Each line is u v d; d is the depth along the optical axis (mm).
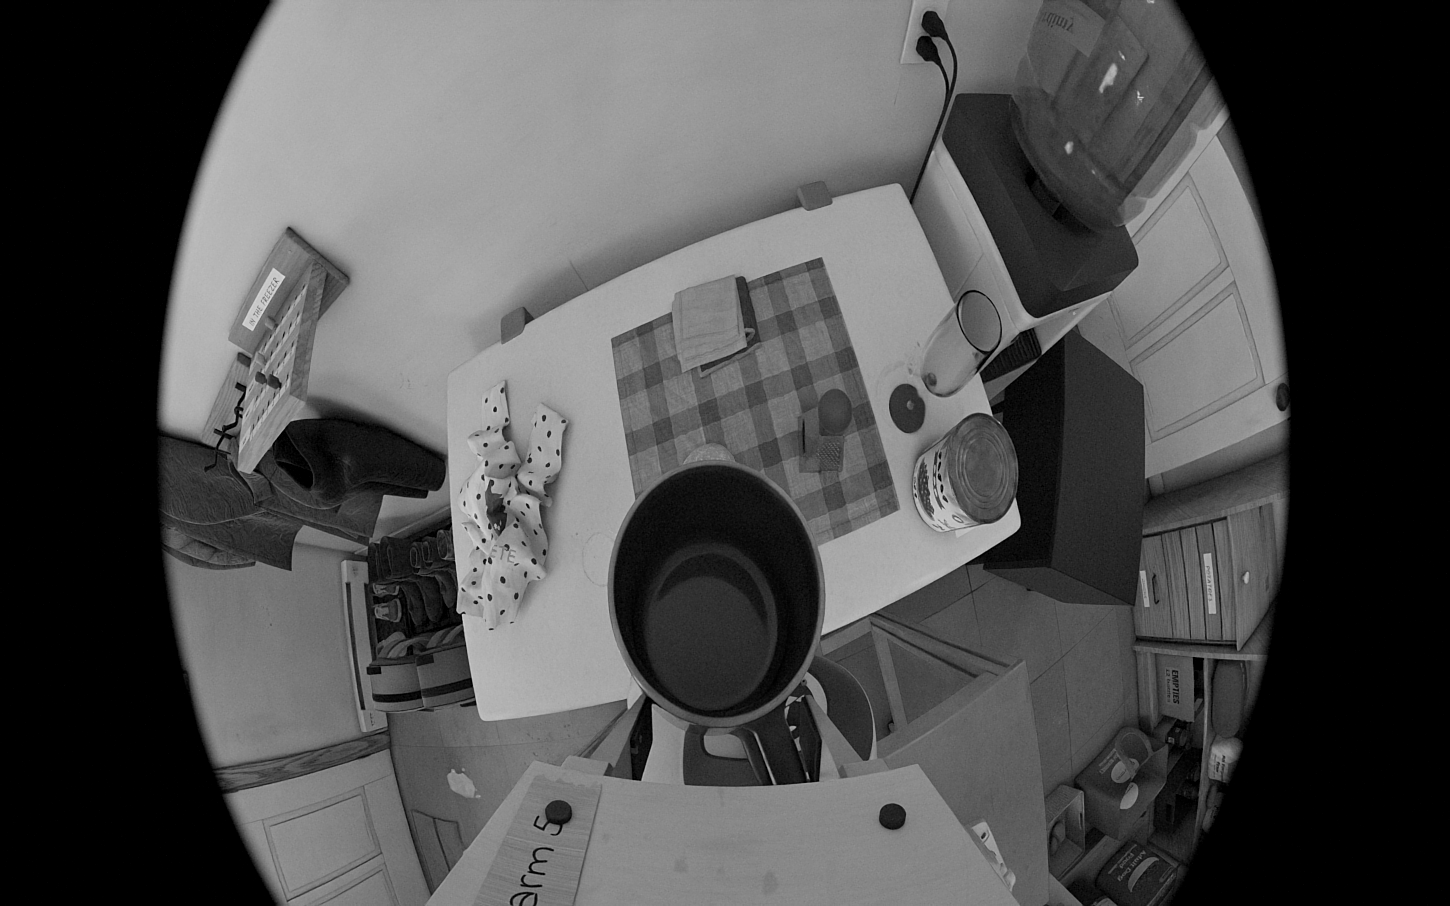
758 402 536
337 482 647
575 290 726
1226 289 465
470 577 516
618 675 489
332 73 201
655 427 546
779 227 587
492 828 55
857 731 174
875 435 510
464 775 1262
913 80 499
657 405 551
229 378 335
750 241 587
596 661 495
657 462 536
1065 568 695
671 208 639
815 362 537
